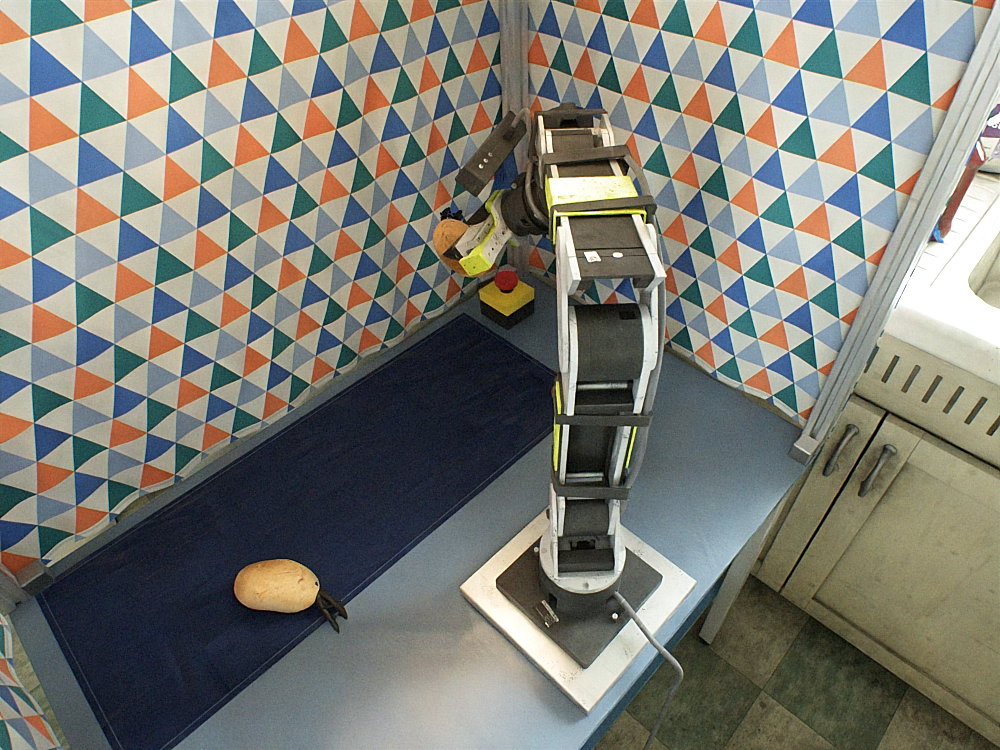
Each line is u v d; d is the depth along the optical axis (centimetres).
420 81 87.6
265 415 96.1
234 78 69.7
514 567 76.7
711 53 75.5
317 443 94.6
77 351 71.0
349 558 81.4
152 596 78.2
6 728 57.7
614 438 60.1
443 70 89.9
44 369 70.3
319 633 74.8
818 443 89.4
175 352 80.8
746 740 128.1
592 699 67.5
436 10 84.1
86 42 57.6
